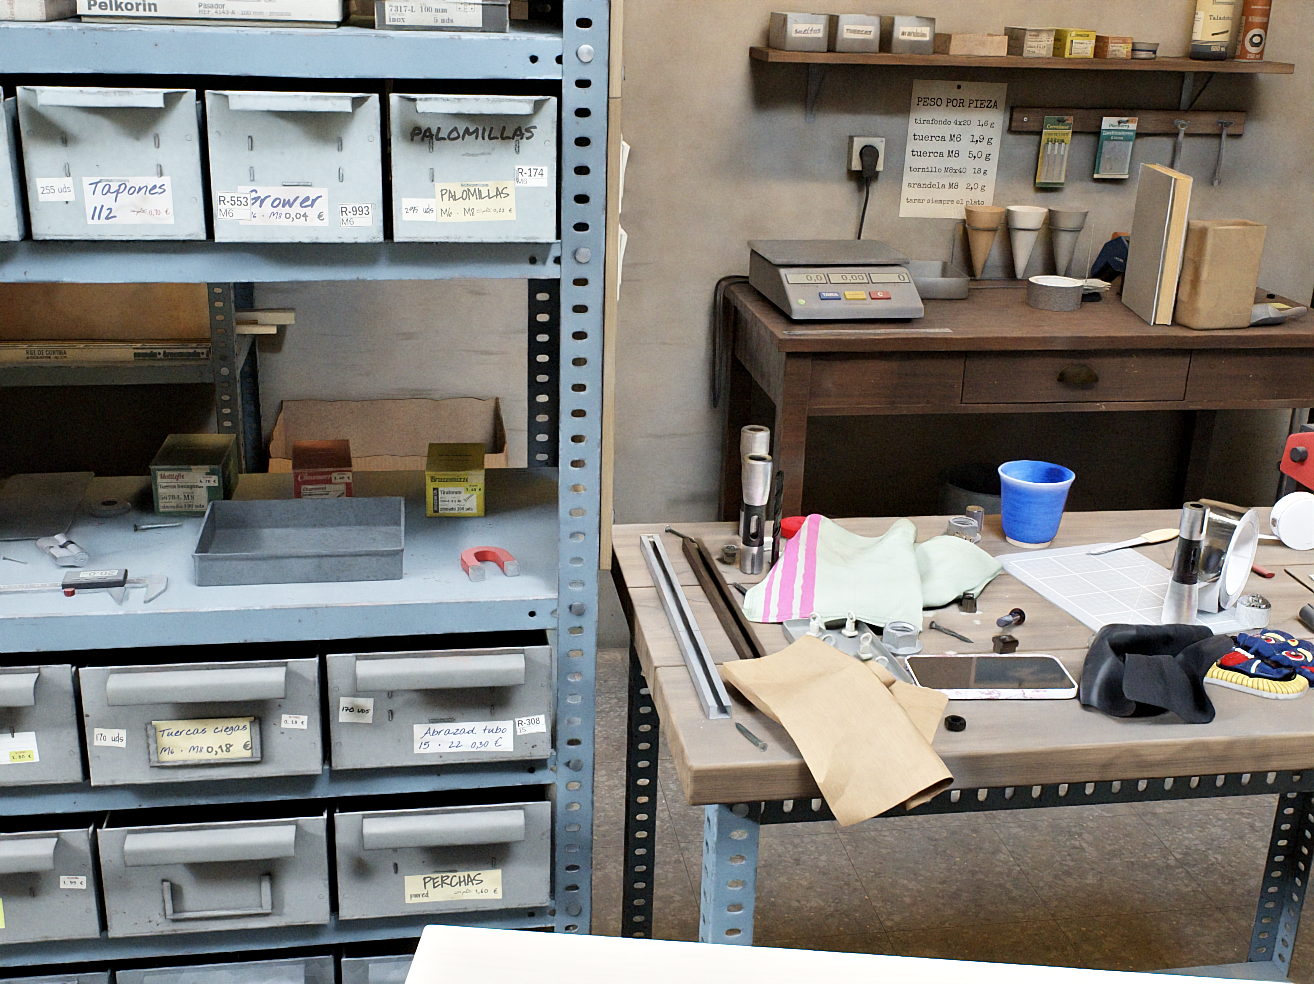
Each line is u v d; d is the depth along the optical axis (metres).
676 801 2.831
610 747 3.018
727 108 3.073
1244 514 1.492
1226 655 1.380
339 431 3.162
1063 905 2.552
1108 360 2.829
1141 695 1.270
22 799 1.430
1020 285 3.207
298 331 3.091
